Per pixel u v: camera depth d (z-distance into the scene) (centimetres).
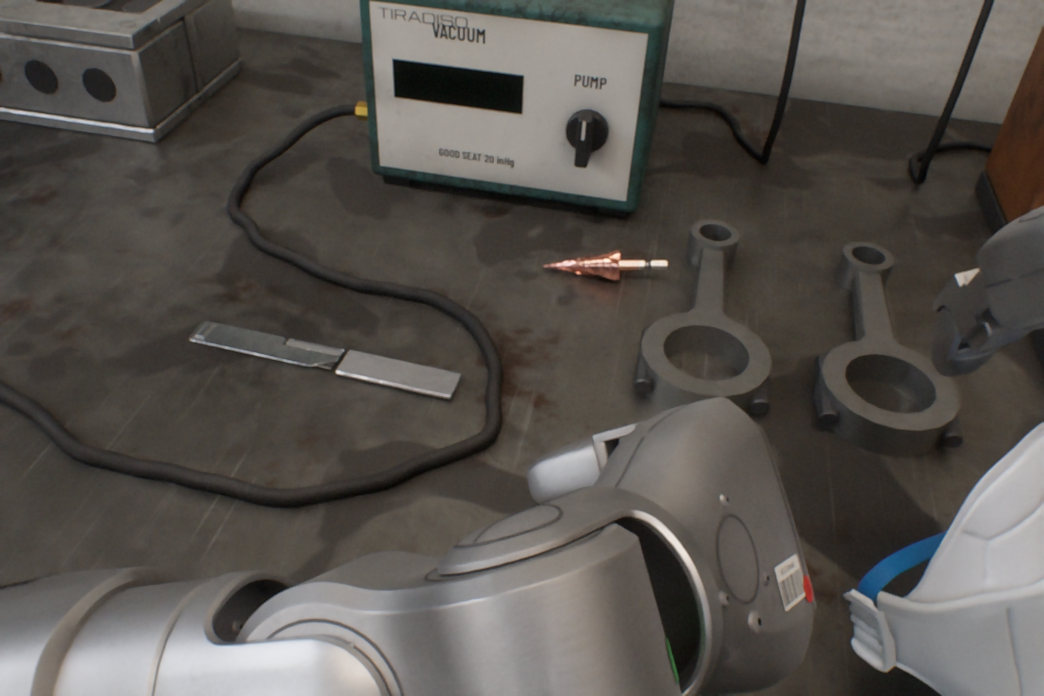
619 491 22.5
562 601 17.6
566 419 52.4
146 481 47.4
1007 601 33.6
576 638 17.6
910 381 54.8
